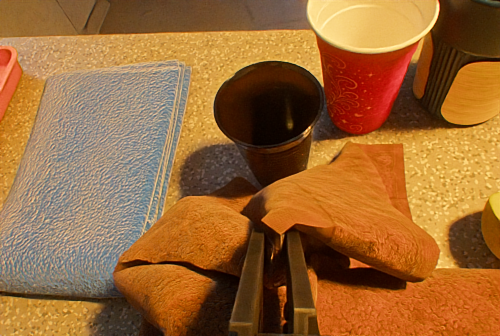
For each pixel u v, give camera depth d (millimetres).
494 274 189
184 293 176
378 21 307
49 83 404
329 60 275
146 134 349
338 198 192
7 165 385
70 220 319
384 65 261
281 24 1724
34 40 469
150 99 368
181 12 1858
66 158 351
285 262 158
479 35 250
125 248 291
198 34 433
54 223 319
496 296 180
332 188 212
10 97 422
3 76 409
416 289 187
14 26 1313
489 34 247
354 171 279
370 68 263
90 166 343
